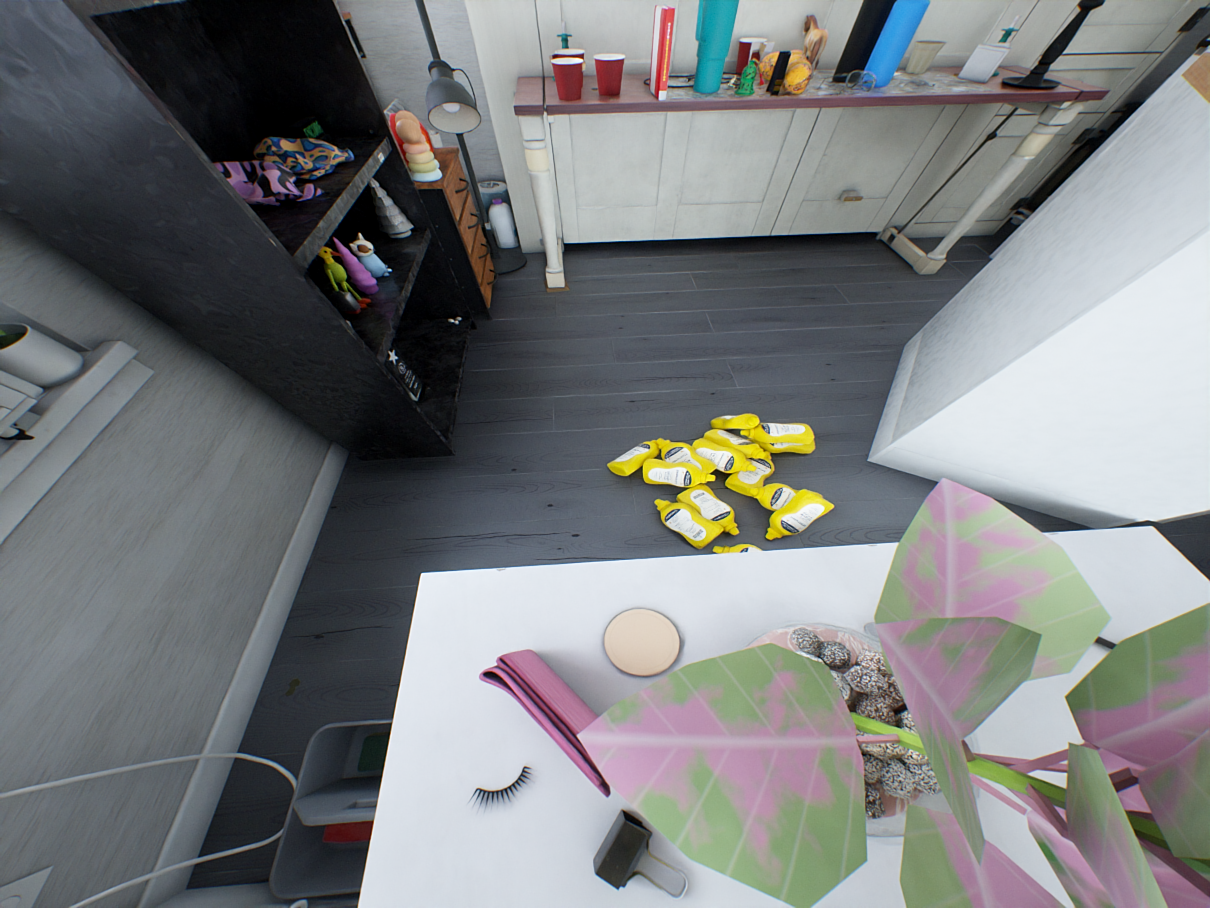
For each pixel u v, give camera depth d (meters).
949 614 0.163
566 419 1.344
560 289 1.829
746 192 1.851
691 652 0.313
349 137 1.008
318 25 0.827
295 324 0.713
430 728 0.284
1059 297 0.763
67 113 0.423
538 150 1.310
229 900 0.642
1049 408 0.836
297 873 0.643
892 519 1.105
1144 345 0.669
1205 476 0.825
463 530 1.094
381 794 0.263
